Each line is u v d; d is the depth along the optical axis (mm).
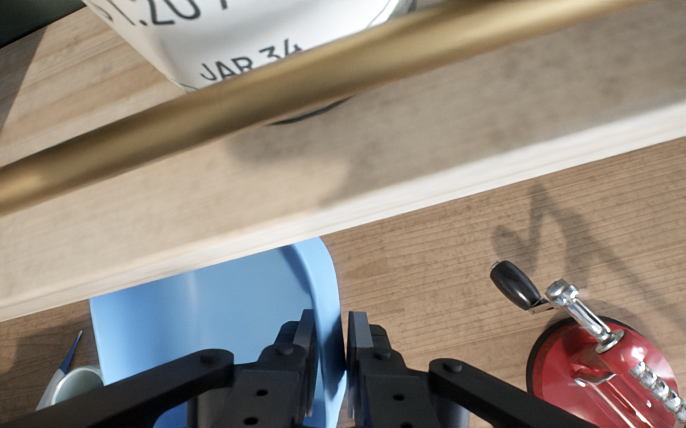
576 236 344
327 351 118
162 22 60
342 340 140
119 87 112
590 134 73
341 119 88
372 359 100
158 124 54
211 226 88
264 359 96
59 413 67
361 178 82
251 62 69
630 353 191
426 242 377
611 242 335
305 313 137
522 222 360
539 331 328
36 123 117
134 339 159
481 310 345
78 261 95
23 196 59
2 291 99
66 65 123
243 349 173
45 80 123
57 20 136
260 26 62
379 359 100
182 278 175
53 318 465
